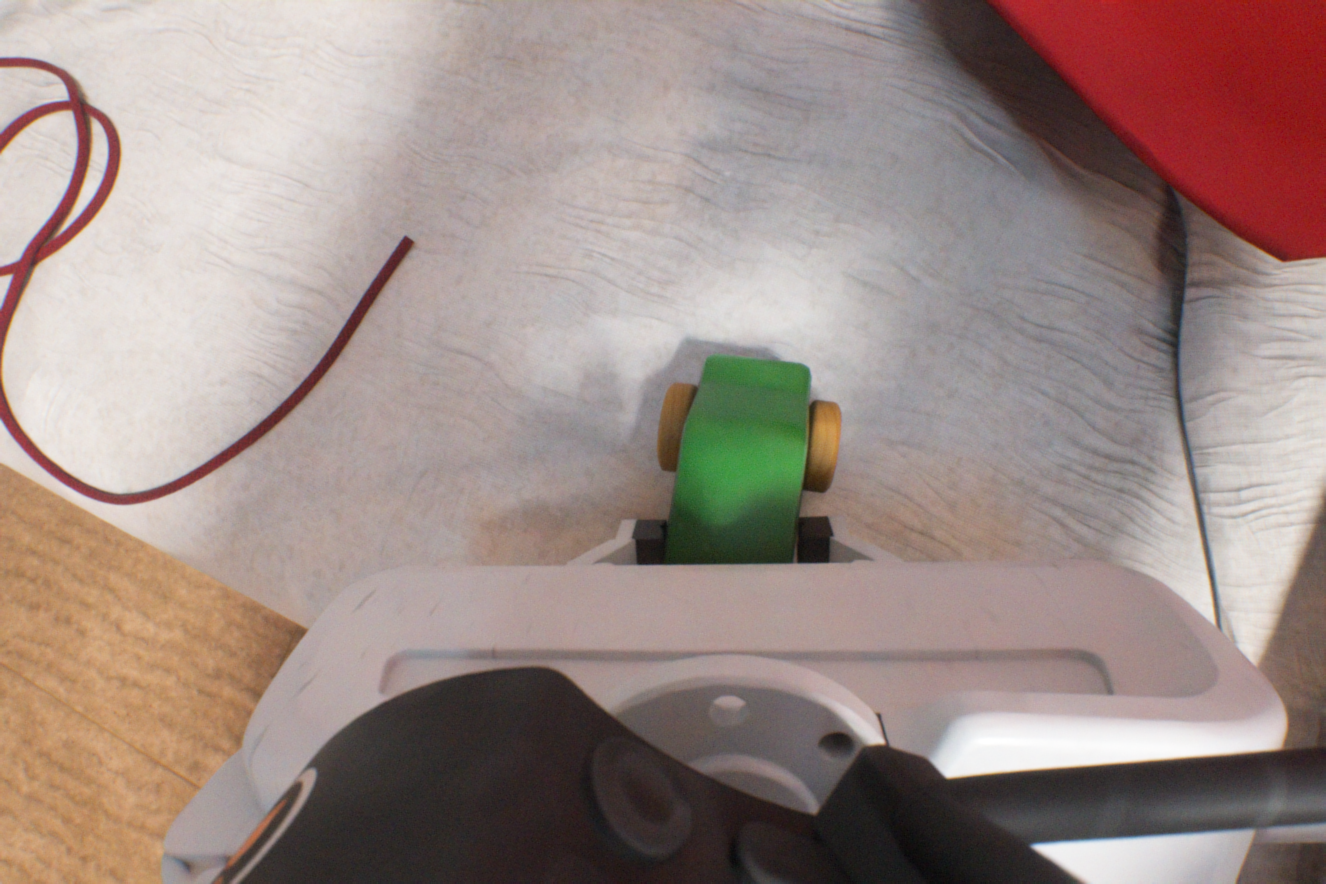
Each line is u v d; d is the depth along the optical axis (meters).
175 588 0.758
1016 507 0.246
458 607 0.159
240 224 0.307
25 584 0.781
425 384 0.283
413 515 0.274
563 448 0.272
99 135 0.326
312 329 0.293
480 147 0.298
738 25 0.274
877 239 0.268
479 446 0.276
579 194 0.288
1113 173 0.253
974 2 0.283
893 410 0.259
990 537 0.245
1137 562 0.240
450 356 0.284
